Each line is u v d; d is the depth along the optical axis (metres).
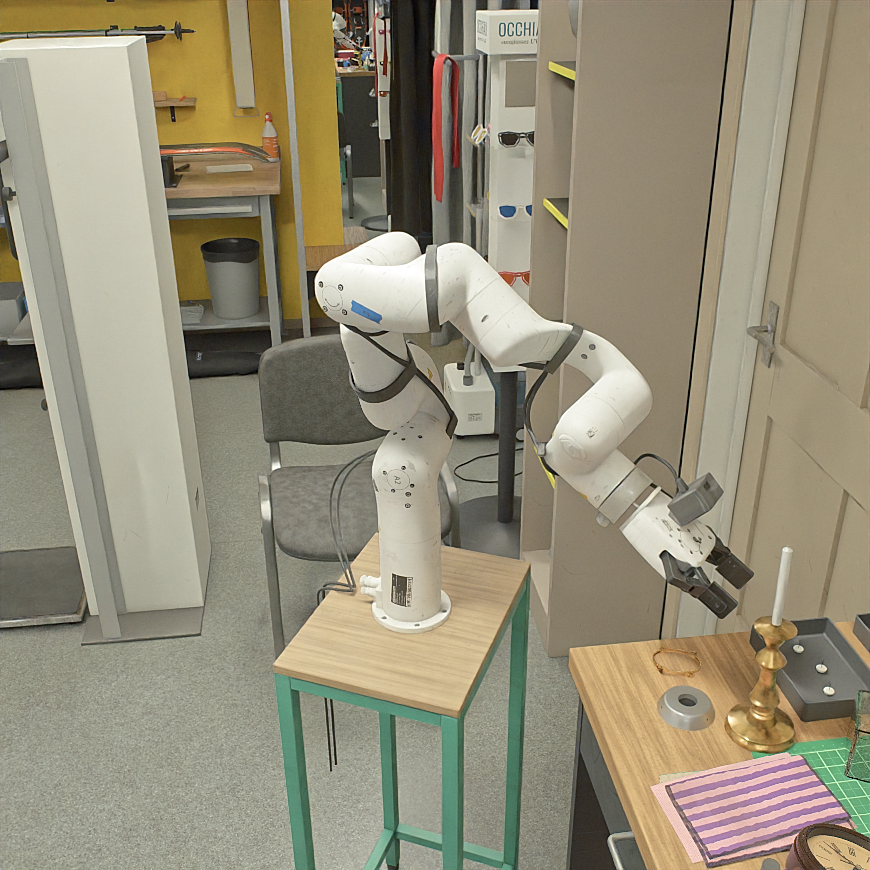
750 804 1.128
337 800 2.304
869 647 1.379
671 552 1.191
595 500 1.242
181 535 2.859
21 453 3.938
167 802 2.302
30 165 2.243
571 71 2.212
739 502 2.473
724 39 2.078
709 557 1.269
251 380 4.590
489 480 3.699
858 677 1.331
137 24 4.477
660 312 2.340
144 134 2.443
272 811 2.275
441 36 3.722
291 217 4.961
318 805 2.291
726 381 2.354
